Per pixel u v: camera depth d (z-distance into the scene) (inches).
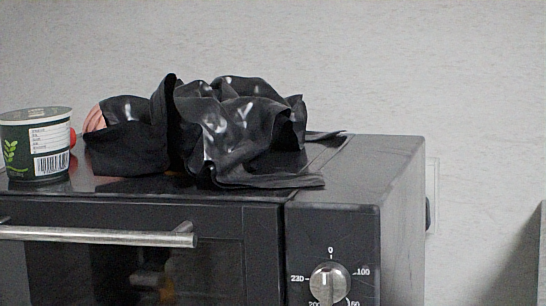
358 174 33.33
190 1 45.10
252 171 34.21
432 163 43.47
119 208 31.35
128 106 35.23
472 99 43.39
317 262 30.35
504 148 43.72
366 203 29.59
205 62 45.88
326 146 38.10
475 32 42.39
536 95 42.59
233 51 45.38
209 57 45.76
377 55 43.82
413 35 43.12
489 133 43.68
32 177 33.83
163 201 31.14
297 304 30.95
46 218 32.15
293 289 30.82
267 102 35.12
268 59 45.11
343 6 43.47
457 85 43.36
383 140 39.02
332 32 43.98
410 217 36.32
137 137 32.55
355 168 34.23
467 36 42.53
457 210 45.18
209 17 45.13
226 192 31.40
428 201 43.78
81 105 48.14
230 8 44.75
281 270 30.95
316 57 44.53
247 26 44.84
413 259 37.77
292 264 30.57
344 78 44.53
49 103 48.19
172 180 33.30
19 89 45.07
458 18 42.37
